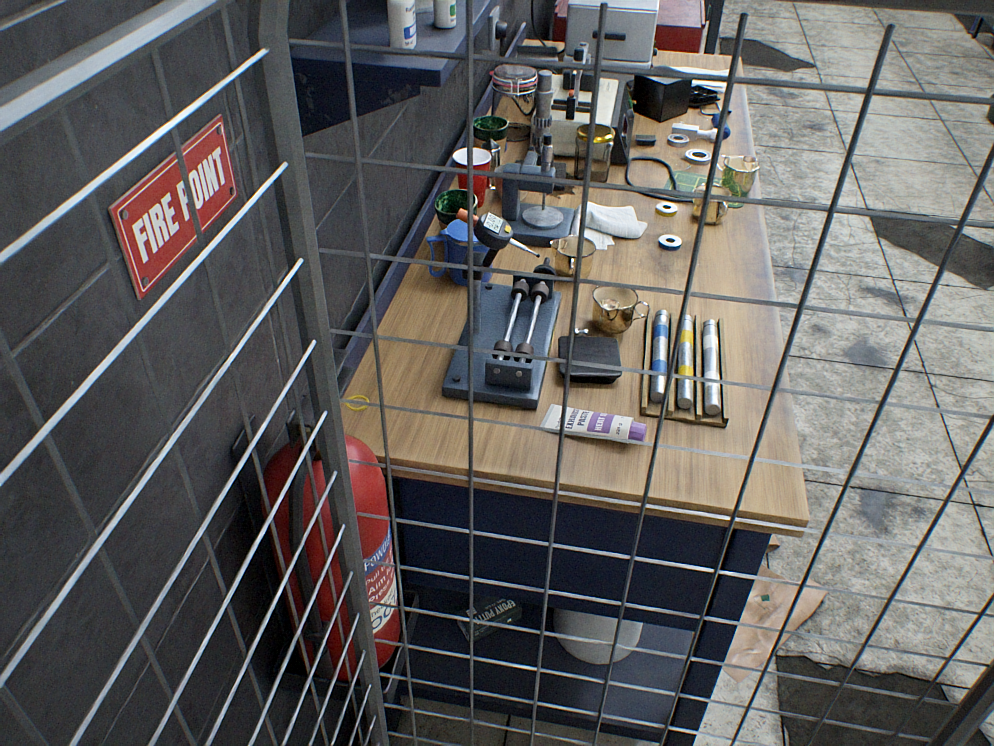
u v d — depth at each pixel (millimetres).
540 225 1582
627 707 1584
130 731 787
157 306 397
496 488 1134
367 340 1314
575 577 1312
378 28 973
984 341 2887
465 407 1218
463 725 1751
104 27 613
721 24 5788
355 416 1197
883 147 4182
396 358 1306
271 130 512
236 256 874
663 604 1314
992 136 4327
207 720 958
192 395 820
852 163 4022
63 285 605
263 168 911
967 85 4929
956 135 4326
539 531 1254
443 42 938
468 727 1748
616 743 1729
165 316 750
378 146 1313
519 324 1349
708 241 1620
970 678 1866
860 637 1942
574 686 1615
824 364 2762
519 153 1921
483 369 1254
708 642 1324
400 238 1518
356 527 777
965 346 2861
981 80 5004
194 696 915
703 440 1174
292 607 661
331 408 668
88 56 324
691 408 1216
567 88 1969
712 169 486
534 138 1751
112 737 756
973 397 2645
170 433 434
